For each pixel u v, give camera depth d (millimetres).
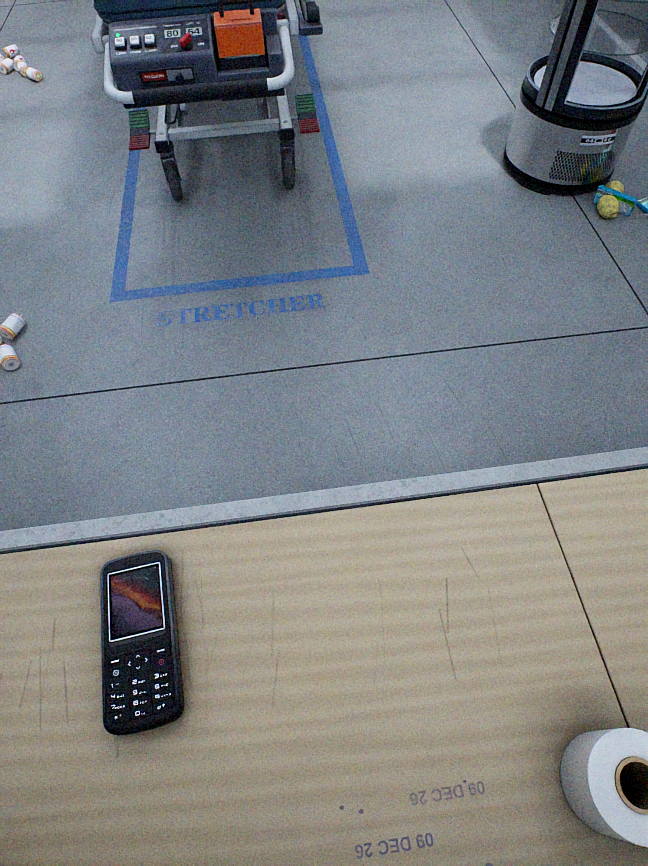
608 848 334
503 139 2317
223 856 337
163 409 1576
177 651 394
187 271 1898
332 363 1656
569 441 1487
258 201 2110
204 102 2546
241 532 456
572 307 1764
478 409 1552
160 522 1382
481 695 384
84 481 1452
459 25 2959
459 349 1675
